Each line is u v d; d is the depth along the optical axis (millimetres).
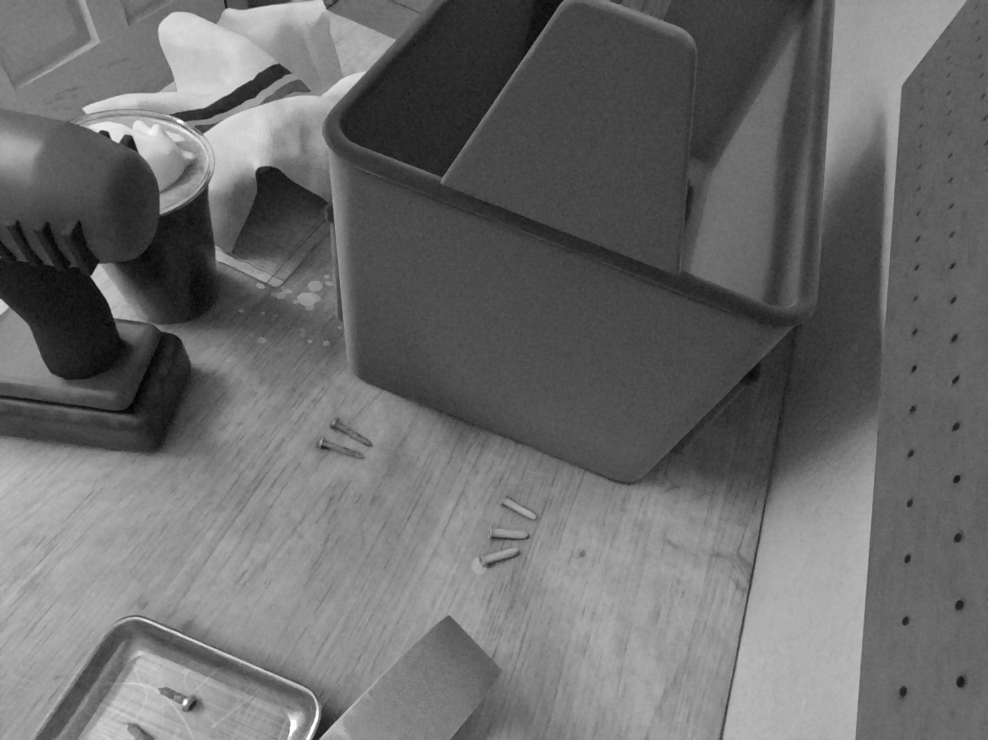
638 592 406
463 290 335
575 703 364
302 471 409
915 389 293
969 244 305
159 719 321
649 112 225
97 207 245
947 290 305
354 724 240
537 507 426
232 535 380
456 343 376
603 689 371
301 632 358
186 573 363
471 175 273
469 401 424
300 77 580
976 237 302
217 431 414
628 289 294
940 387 275
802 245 312
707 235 550
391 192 297
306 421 429
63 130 247
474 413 435
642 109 225
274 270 492
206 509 385
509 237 294
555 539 416
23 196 237
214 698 330
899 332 332
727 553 433
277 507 394
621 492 444
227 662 329
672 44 205
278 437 419
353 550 388
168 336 399
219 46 500
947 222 336
